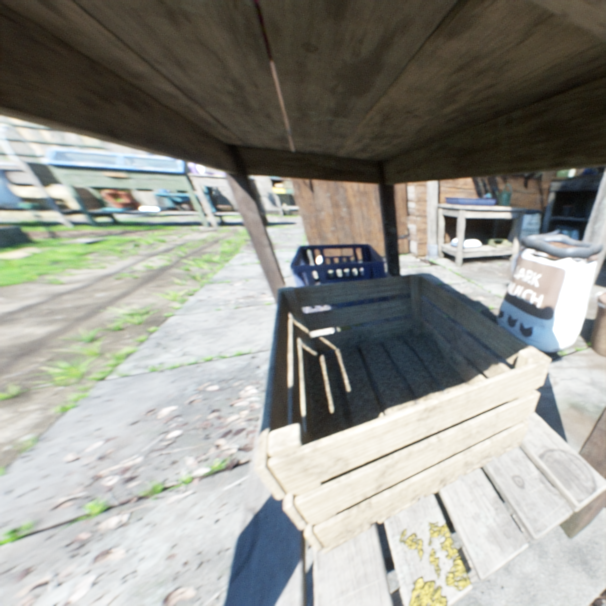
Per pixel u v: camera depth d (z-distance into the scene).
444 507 0.546
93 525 0.486
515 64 0.278
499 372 0.417
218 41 0.262
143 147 0.373
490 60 0.273
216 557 0.455
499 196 2.634
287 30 0.239
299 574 0.266
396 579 0.440
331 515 0.263
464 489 0.352
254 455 0.382
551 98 0.353
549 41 0.236
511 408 0.331
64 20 0.240
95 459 0.604
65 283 1.645
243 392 0.822
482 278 2.167
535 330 1.031
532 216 2.806
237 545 0.285
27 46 0.232
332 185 2.049
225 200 6.059
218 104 0.460
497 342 0.401
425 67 0.294
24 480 0.556
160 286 1.665
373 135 0.639
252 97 0.417
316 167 1.022
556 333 1.019
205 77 0.350
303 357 0.537
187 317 1.286
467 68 0.292
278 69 0.316
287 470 0.191
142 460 0.604
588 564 0.470
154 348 1.028
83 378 0.854
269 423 0.212
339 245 1.081
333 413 0.451
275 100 0.426
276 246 3.010
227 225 4.494
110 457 0.611
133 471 0.581
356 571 0.270
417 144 0.721
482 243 2.908
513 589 0.435
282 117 0.522
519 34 0.228
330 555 0.281
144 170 3.523
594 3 0.065
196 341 1.088
